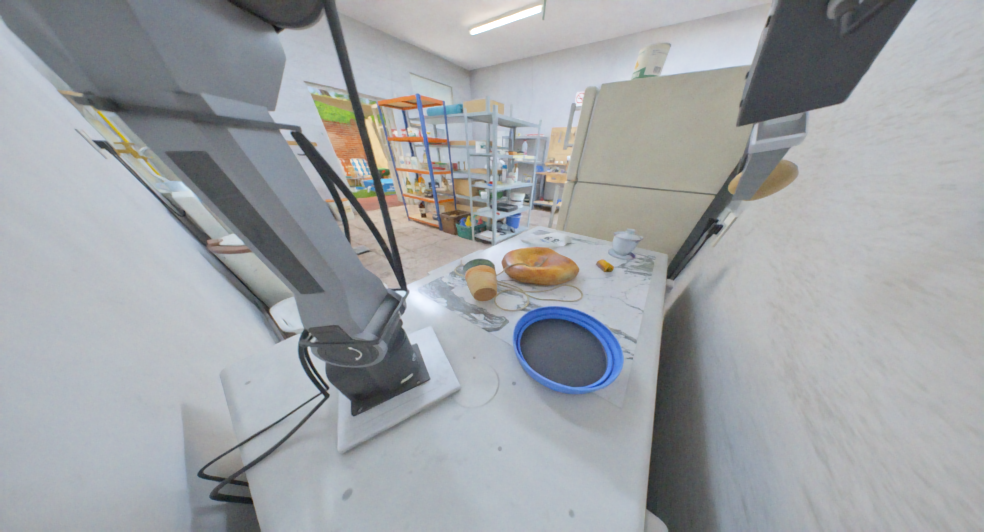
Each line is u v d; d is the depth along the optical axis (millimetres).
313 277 154
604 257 699
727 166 697
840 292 235
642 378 314
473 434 243
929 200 199
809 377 223
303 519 183
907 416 150
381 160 7941
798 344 252
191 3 82
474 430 247
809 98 148
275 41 118
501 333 382
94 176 628
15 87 618
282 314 1213
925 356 156
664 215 864
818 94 145
